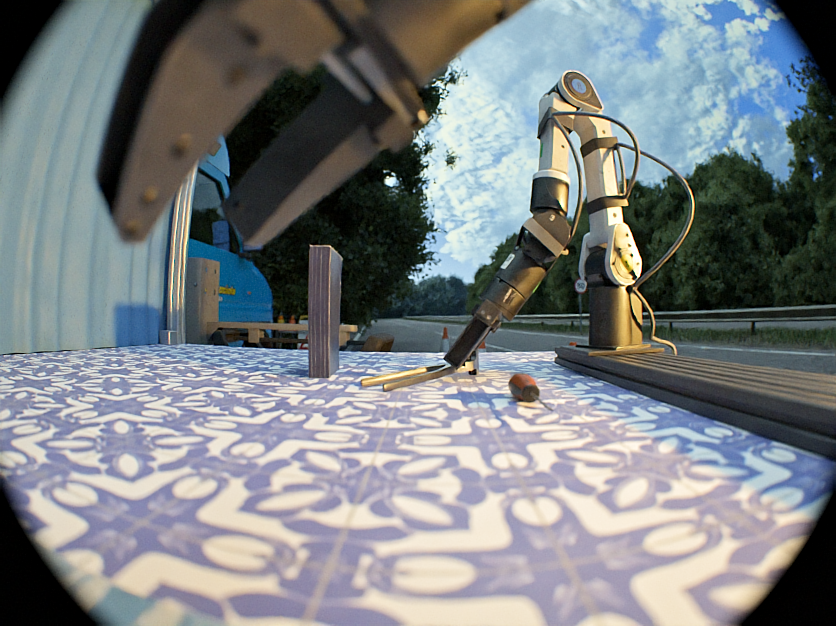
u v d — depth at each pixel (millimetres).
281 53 79
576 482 182
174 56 63
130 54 69
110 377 398
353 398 414
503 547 127
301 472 200
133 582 77
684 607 70
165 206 102
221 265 3030
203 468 186
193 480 168
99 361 510
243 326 1451
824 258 13156
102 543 90
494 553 123
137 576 81
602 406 348
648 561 100
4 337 410
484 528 143
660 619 69
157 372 482
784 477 124
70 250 600
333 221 11605
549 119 571
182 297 989
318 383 500
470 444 260
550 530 136
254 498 160
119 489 136
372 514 156
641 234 35418
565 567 108
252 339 1448
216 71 76
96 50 556
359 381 528
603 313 562
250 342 1582
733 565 80
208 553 107
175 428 249
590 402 369
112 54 610
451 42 108
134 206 90
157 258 928
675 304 27816
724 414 234
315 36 81
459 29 104
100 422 224
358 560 119
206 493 156
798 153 14505
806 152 13634
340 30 113
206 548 110
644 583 88
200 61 70
